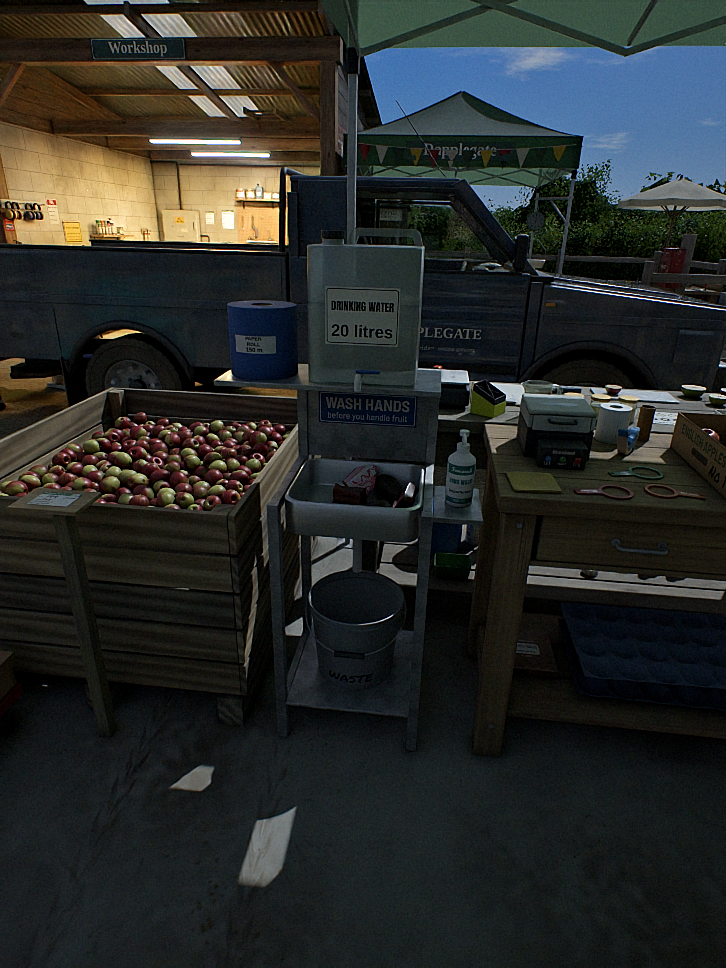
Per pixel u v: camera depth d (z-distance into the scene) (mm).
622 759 1773
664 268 5826
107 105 8578
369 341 1519
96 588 1706
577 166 5885
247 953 1276
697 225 10733
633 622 1978
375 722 1883
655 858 1492
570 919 1355
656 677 1731
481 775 1709
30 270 3894
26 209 7077
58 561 1684
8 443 2074
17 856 1459
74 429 2455
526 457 1647
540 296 3592
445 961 1271
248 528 1692
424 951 1287
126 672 1821
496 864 1469
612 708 1721
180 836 1517
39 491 1524
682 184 8295
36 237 7351
